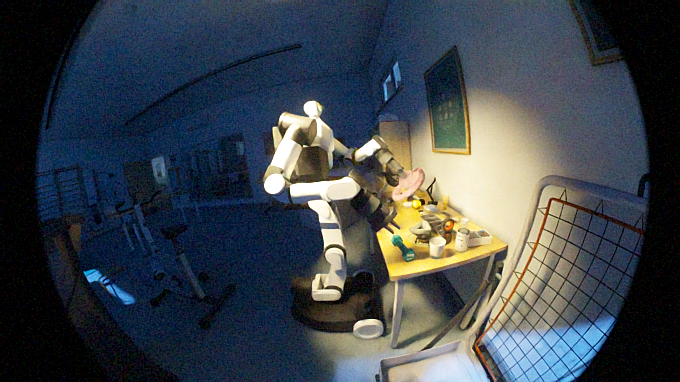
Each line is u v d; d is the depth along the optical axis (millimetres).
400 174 916
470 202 924
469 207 936
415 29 1143
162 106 2799
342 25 1951
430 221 970
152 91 2021
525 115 449
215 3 1003
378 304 1186
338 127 4043
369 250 2003
